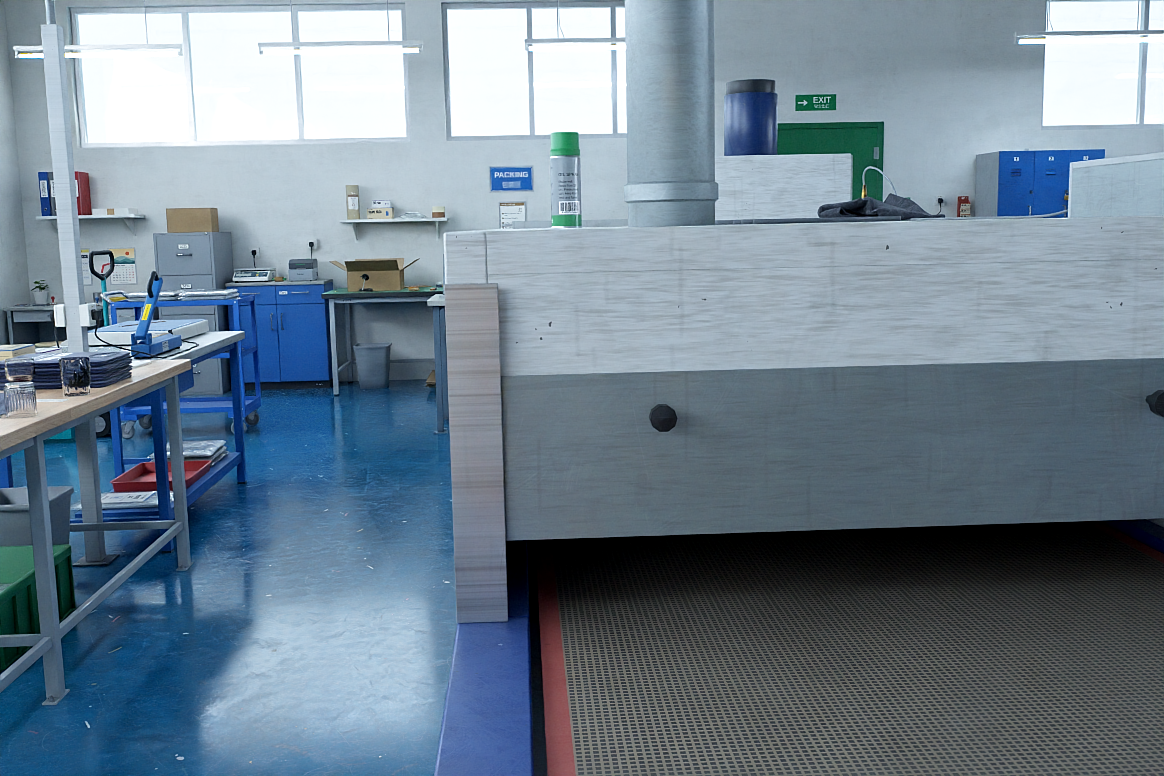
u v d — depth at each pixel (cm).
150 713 316.1
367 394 923.4
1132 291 138.6
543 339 135.9
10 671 298.1
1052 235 137.2
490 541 137.2
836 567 161.6
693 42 185.8
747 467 138.4
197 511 545.5
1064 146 1009.5
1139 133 1011.1
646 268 135.3
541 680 130.0
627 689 120.7
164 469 470.0
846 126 997.2
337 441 719.6
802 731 109.9
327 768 281.5
